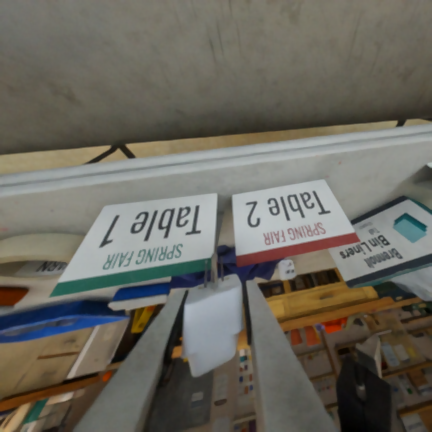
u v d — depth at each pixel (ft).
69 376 4.043
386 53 0.645
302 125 0.815
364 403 0.556
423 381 7.862
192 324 0.255
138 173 0.458
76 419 5.259
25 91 0.541
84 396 5.562
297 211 0.504
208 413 7.745
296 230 0.464
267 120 0.764
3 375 3.177
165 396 8.245
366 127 3.526
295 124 0.804
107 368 5.352
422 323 9.954
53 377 3.824
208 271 0.827
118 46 0.503
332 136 0.580
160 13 0.469
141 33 0.491
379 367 0.677
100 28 0.470
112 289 1.032
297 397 0.172
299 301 3.595
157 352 0.212
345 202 0.735
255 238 0.455
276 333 0.239
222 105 0.681
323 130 3.390
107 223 0.456
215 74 0.598
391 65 0.681
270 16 0.512
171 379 8.703
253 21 0.514
